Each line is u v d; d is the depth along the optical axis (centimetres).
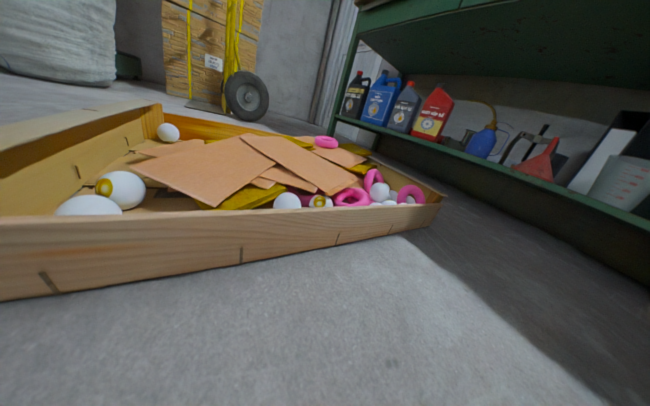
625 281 48.5
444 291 20.9
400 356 12.9
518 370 14.0
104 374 7.8
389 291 18.5
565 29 44.7
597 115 62.5
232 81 81.8
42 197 13.1
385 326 14.8
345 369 11.3
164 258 12.0
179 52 99.6
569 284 33.1
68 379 7.1
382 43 98.3
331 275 18.2
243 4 104.7
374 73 164.5
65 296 9.7
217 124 40.9
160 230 11.0
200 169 20.4
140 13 129.8
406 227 31.4
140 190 16.6
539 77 71.8
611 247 60.6
